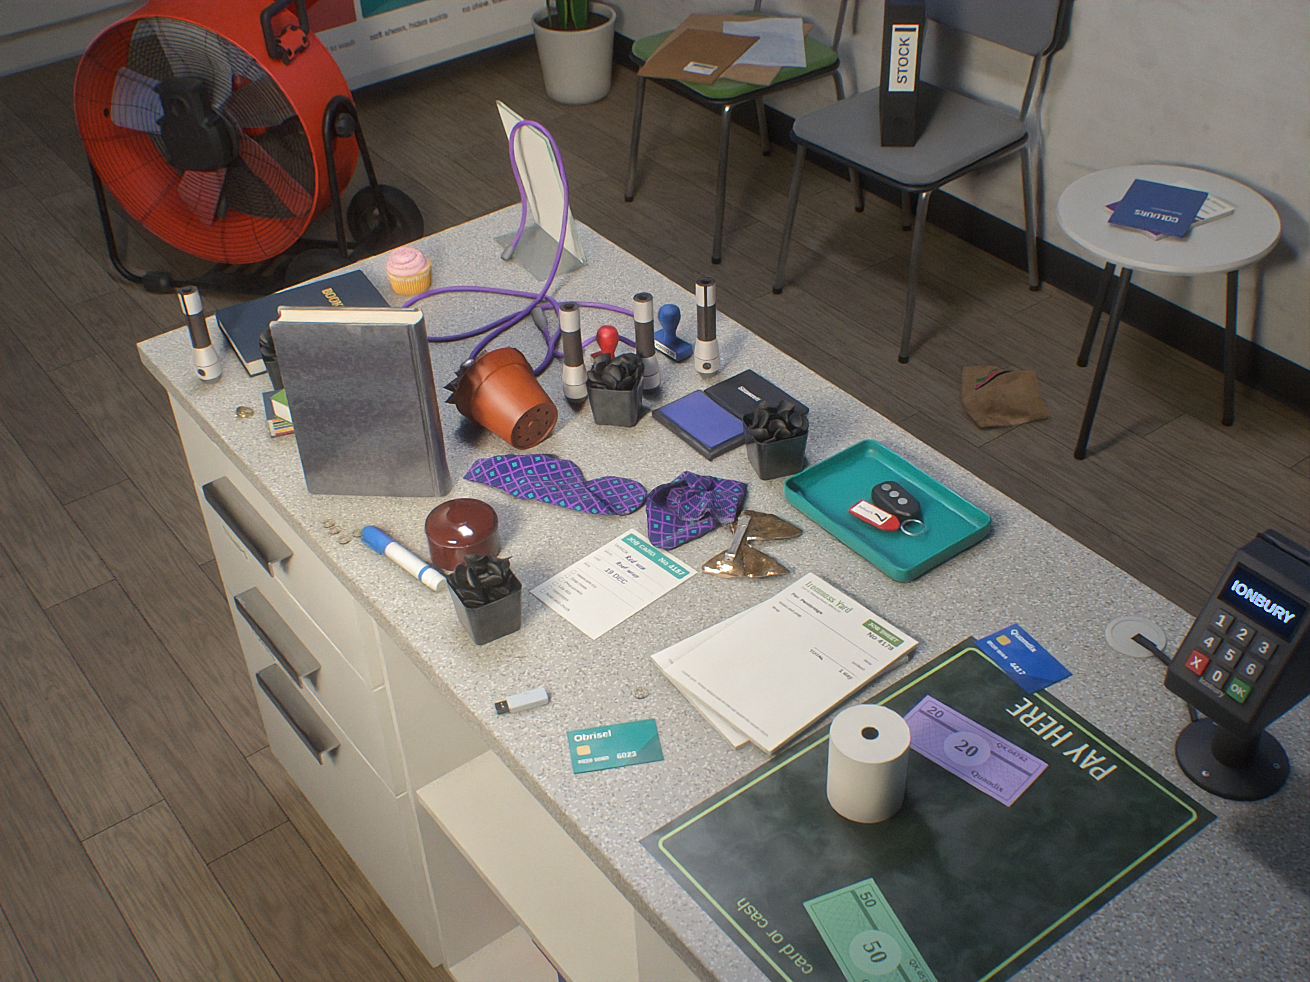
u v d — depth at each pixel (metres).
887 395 3.465
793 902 1.291
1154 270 2.912
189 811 2.584
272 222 4.005
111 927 2.404
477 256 2.182
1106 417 3.366
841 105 3.608
